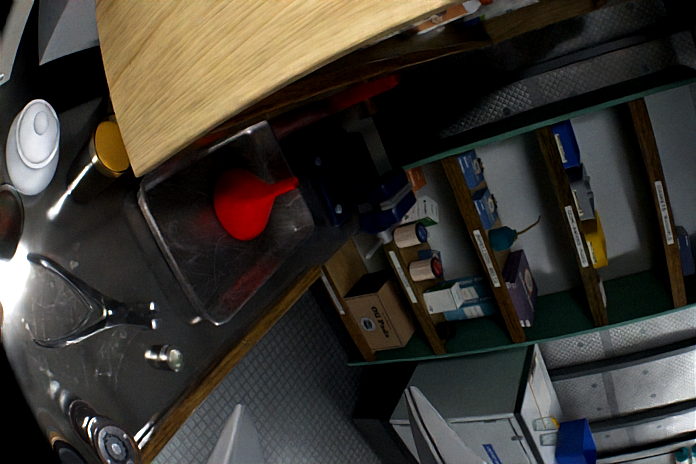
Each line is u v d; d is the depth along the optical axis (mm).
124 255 413
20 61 250
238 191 592
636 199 1795
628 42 1599
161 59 174
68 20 227
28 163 237
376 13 145
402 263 1755
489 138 1505
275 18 154
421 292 1898
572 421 2133
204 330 505
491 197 1768
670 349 2024
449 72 1857
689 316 1981
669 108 1639
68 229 334
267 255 665
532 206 1911
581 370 2172
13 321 198
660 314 1581
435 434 75
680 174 1715
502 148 1855
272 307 621
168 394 407
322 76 333
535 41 1735
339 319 1990
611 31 1649
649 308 1633
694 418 2197
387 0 143
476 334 1940
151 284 443
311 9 150
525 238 1969
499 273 1672
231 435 70
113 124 333
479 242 1645
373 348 2025
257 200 598
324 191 838
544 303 1979
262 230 650
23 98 266
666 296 1653
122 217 423
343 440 1816
